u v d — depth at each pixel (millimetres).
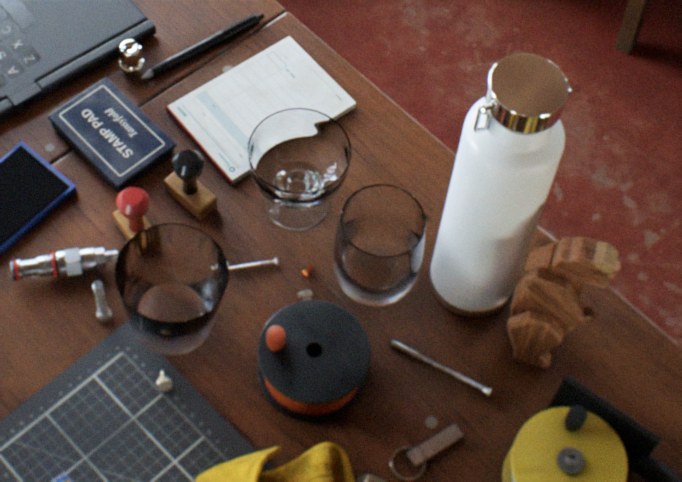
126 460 861
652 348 939
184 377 915
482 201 833
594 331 950
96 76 1124
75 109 1077
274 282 977
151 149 1049
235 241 1003
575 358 933
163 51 1148
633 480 859
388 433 886
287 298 967
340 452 851
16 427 875
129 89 1114
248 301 964
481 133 809
